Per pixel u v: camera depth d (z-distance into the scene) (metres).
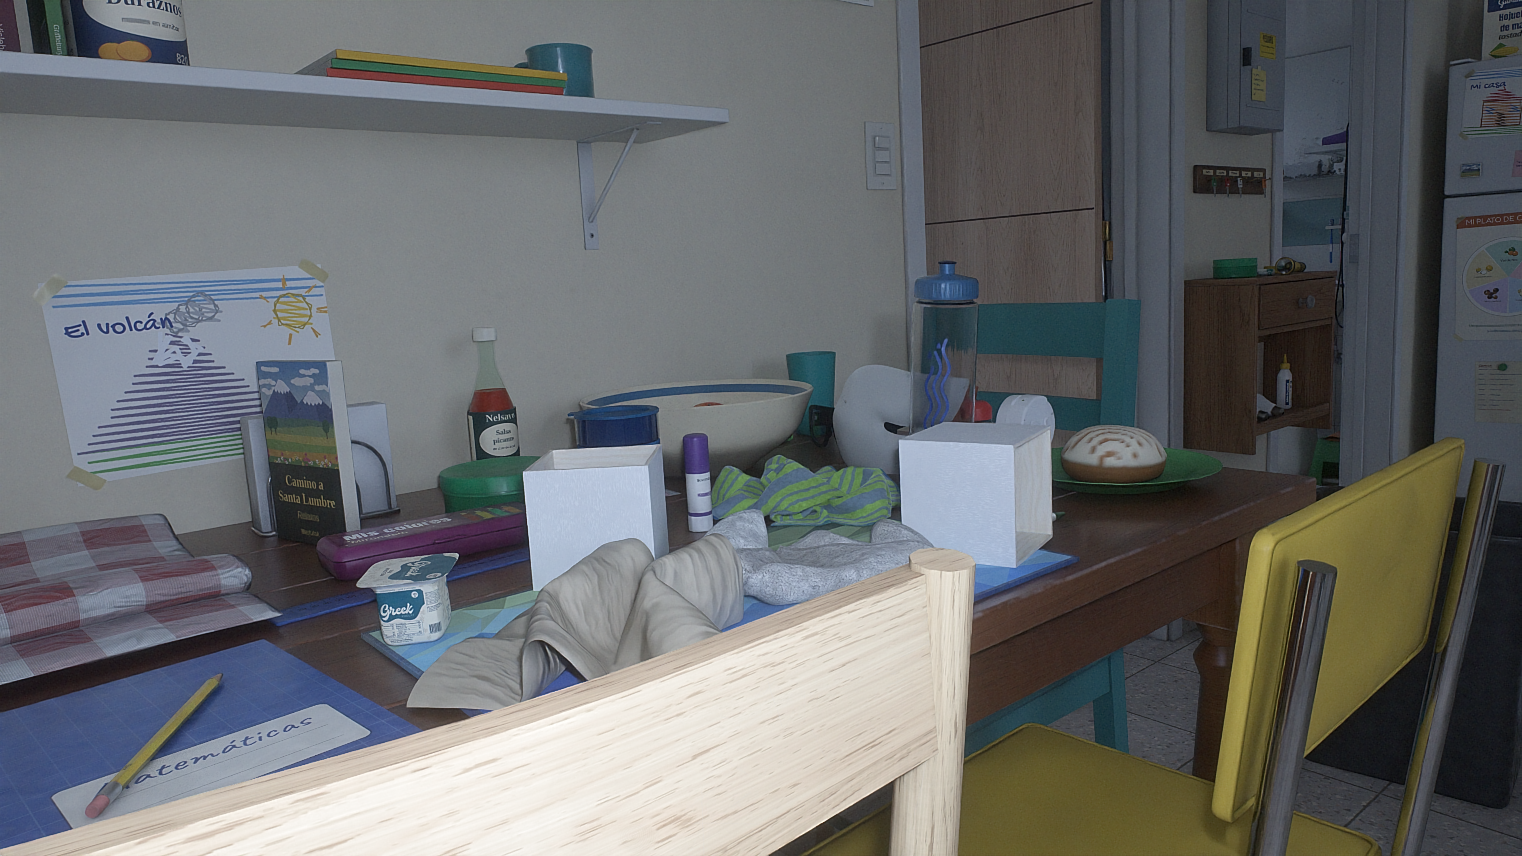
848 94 1.741
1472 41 3.773
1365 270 3.497
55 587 0.744
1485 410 3.449
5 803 0.503
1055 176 2.618
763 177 1.634
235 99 0.999
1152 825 0.959
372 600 0.833
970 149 2.802
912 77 1.824
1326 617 0.568
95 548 0.953
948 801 0.436
